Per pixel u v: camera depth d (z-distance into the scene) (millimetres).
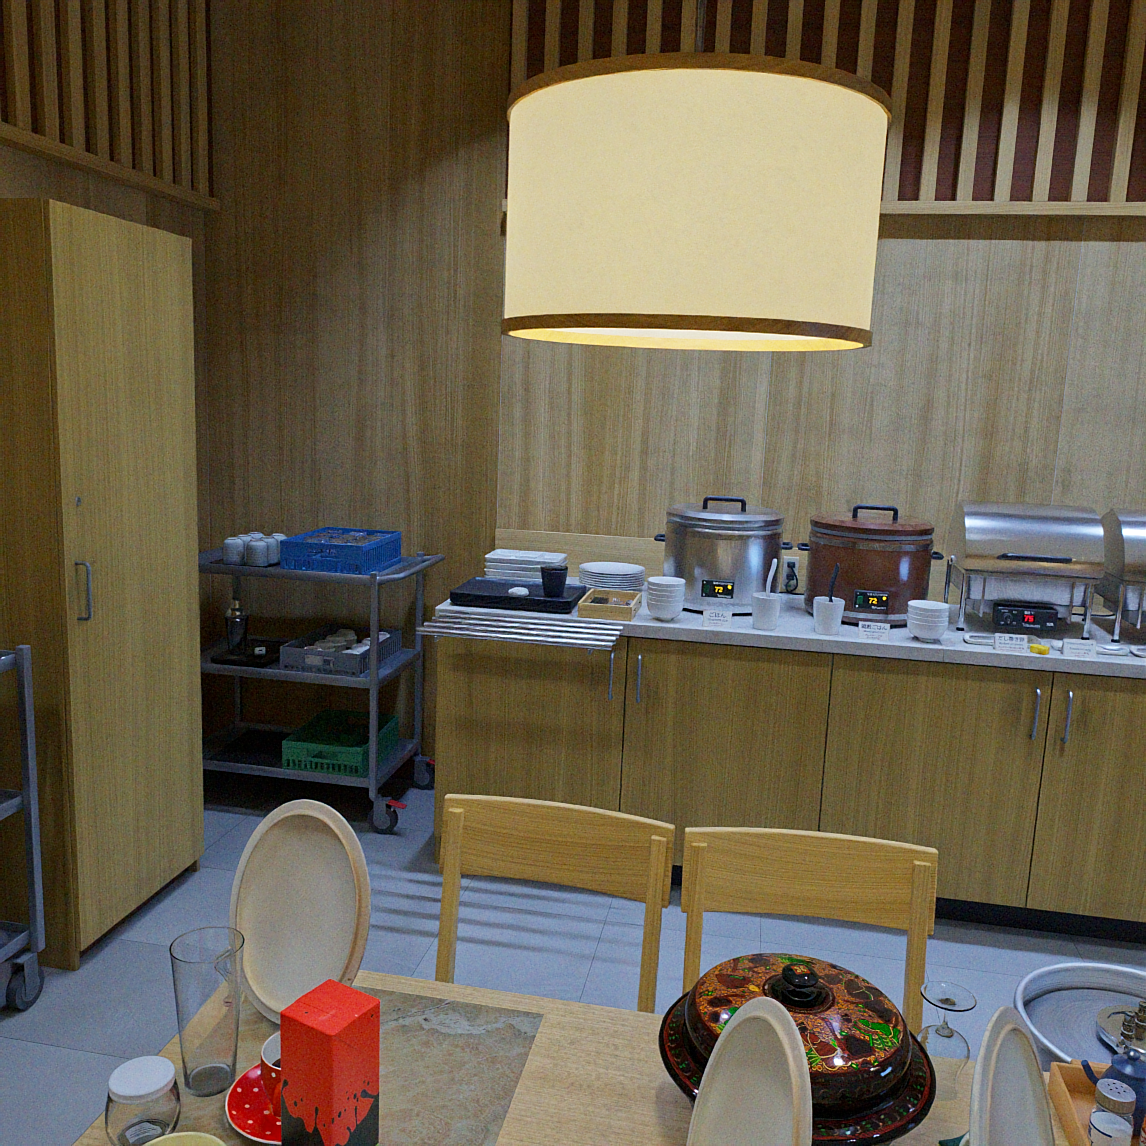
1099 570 3015
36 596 2526
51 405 2439
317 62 3713
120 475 2689
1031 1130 980
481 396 3789
